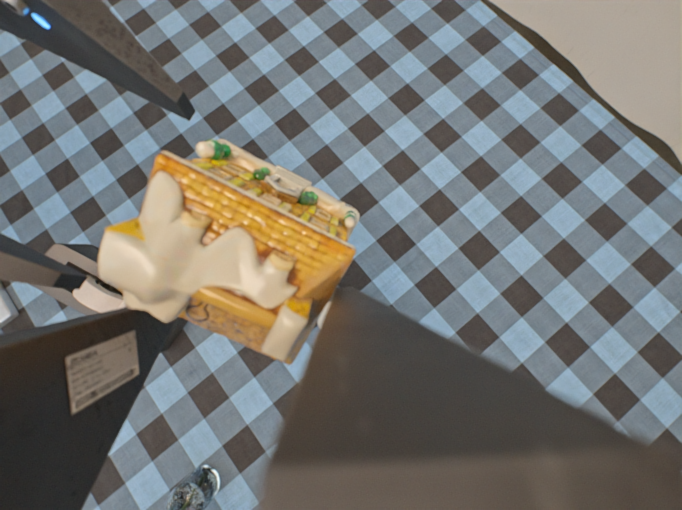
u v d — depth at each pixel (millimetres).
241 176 111
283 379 354
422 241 379
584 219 376
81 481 75
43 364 68
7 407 61
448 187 391
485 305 361
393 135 408
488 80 418
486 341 354
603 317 354
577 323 354
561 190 385
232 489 334
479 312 360
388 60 430
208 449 343
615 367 343
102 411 83
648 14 325
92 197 407
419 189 392
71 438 73
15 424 62
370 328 52
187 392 355
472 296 364
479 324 357
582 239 372
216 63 440
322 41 441
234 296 81
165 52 447
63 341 73
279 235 88
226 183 89
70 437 73
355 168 401
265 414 348
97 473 80
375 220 386
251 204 88
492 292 364
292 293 84
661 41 327
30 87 445
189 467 340
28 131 431
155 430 349
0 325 372
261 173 119
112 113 431
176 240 76
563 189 385
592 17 369
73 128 429
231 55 442
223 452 342
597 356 346
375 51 434
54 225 402
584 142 396
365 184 396
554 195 384
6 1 90
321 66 433
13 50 458
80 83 443
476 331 356
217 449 343
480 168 394
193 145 416
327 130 413
